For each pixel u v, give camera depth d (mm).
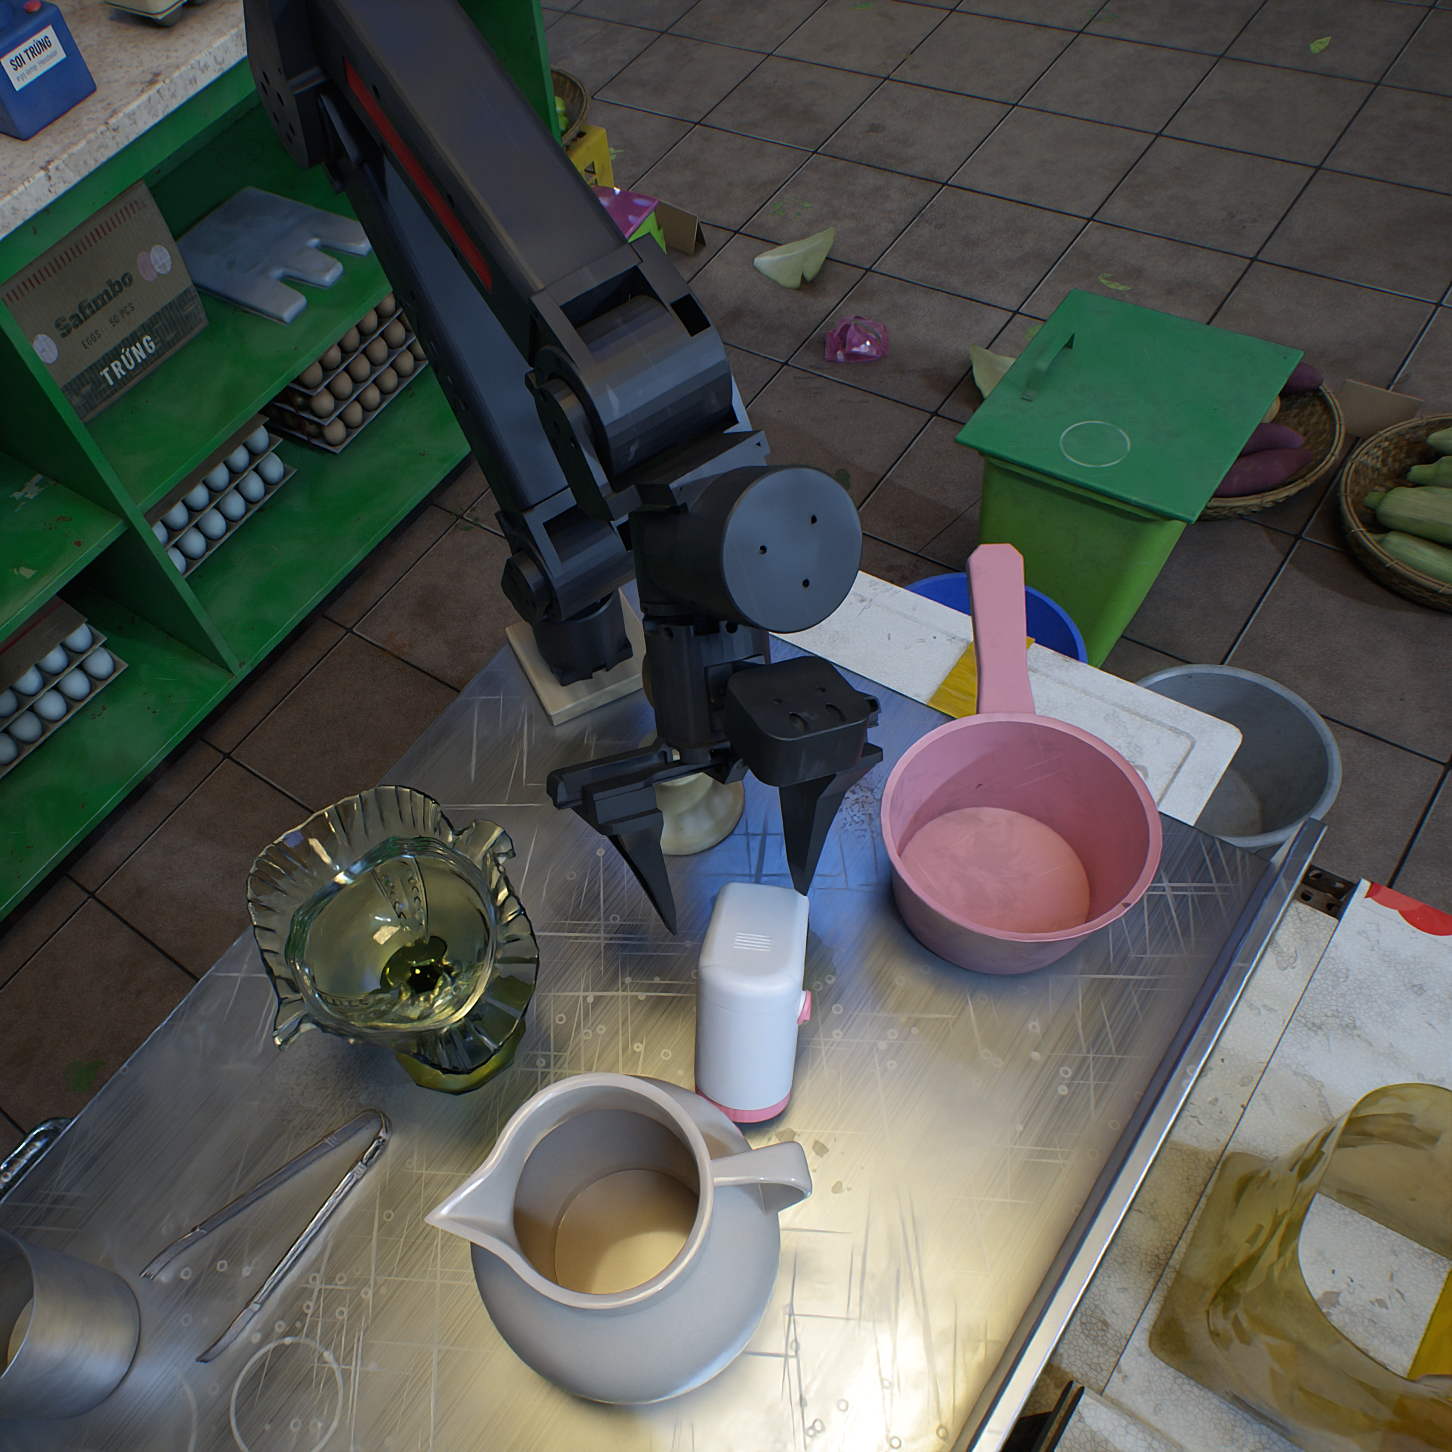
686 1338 447
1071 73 2335
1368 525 1654
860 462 1884
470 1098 628
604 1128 571
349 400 1896
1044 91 2319
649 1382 455
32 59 1152
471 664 1802
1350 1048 886
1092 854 620
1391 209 1981
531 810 717
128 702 1747
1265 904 560
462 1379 557
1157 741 973
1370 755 1477
